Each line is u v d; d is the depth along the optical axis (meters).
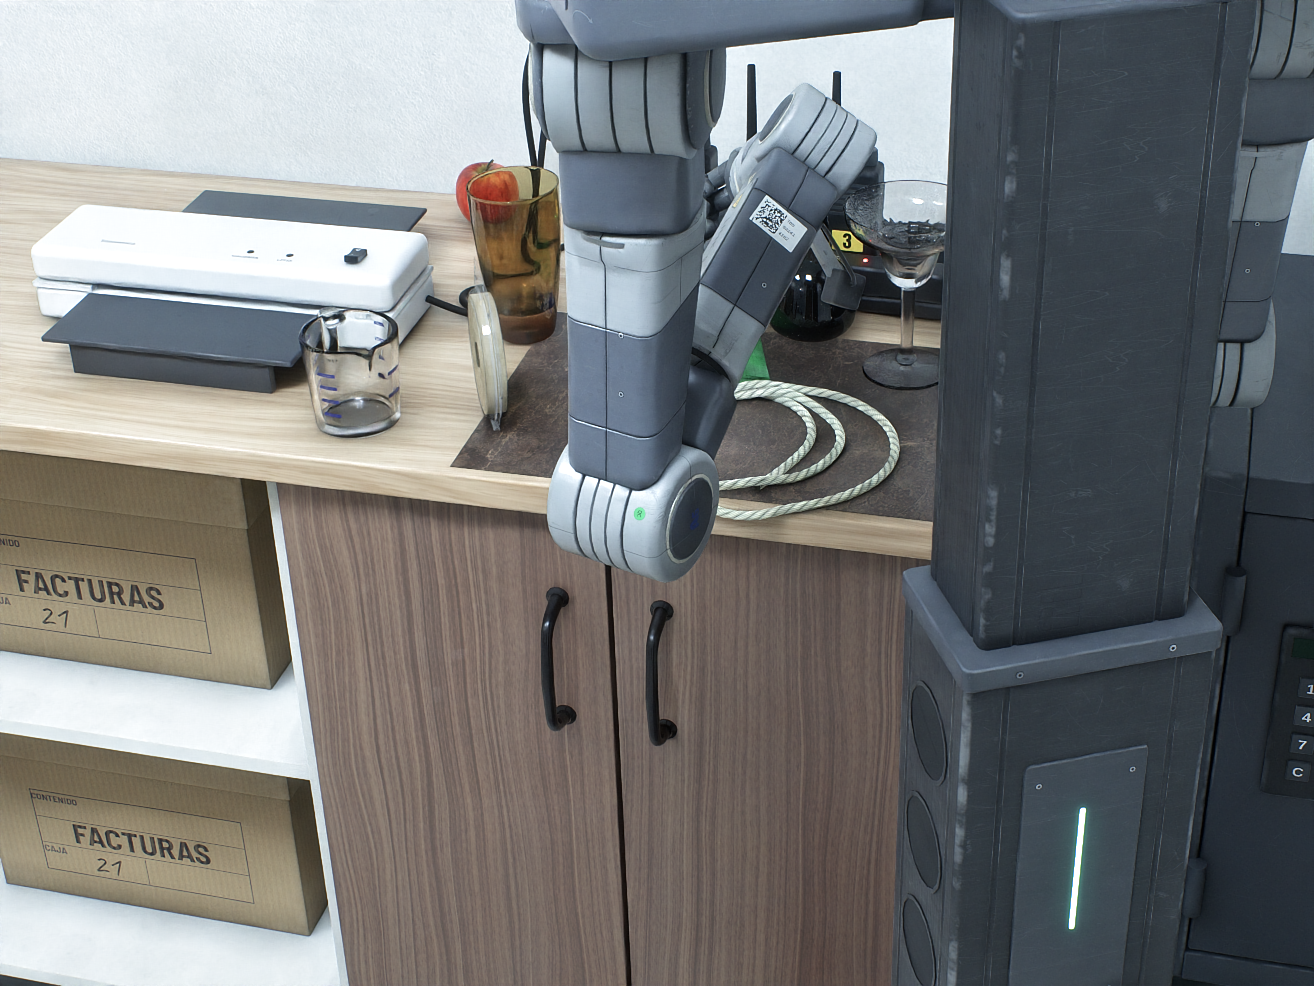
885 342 1.989
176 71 2.345
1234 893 1.973
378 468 1.826
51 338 1.968
